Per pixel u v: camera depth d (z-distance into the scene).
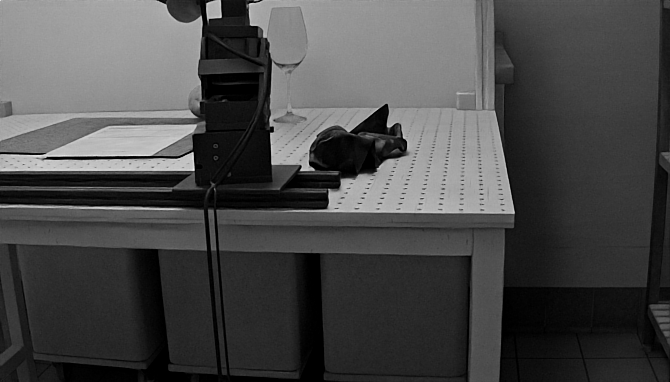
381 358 2.055
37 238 1.082
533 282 2.565
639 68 2.360
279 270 2.035
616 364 2.338
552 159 2.464
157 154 1.356
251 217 1.019
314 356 2.485
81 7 1.846
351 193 1.085
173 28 1.829
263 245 1.038
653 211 2.313
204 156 1.030
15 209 1.065
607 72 2.377
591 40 2.362
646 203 2.454
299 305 2.095
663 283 2.506
